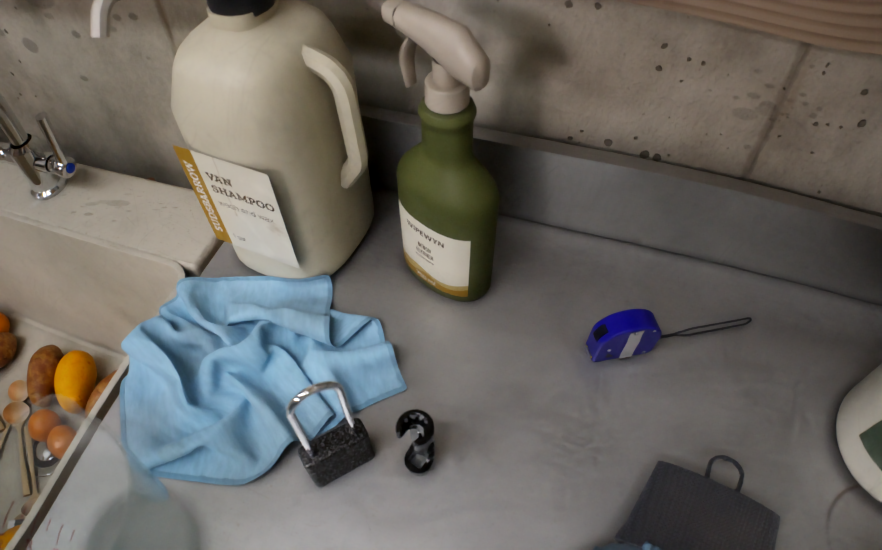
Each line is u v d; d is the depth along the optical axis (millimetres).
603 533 439
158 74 678
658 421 492
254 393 494
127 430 495
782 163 504
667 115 509
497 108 563
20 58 732
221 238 563
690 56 459
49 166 686
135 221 701
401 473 472
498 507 454
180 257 665
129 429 496
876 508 437
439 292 570
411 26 388
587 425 491
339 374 508
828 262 535
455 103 411
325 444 436
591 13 460
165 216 704
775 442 475
